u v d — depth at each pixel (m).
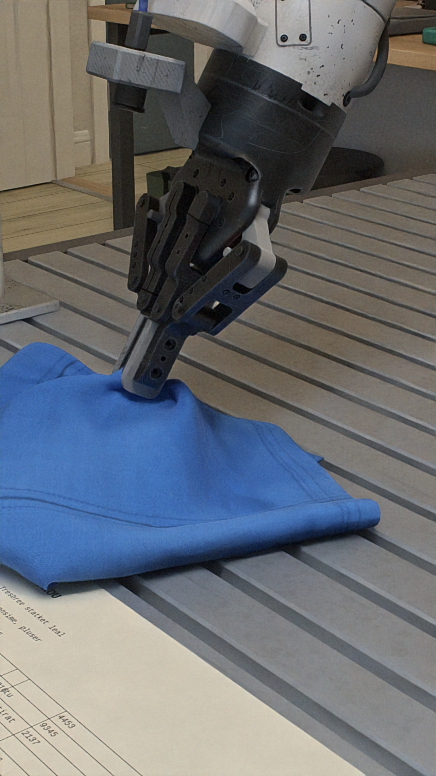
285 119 0.613
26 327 0.904
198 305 0.621
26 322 0.933
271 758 0.468
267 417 0.758
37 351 0.658
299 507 0.614
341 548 0.613
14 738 0.479
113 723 0.487
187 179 0.667
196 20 0.578
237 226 0.619
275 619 0.555
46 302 0.929
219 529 0.591
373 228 1.150
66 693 0.505
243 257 0.600
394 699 0.502
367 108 3.284
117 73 0.586
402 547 0.617
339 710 0.495
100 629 0.547
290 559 0.603
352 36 0.615
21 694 0.504
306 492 0.659
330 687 0.509
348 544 0.617
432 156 3.156
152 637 0.542
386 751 0.476
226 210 0.627
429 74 3.099
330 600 0.570
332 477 0.684
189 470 0.633
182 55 4.955
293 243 1.104
